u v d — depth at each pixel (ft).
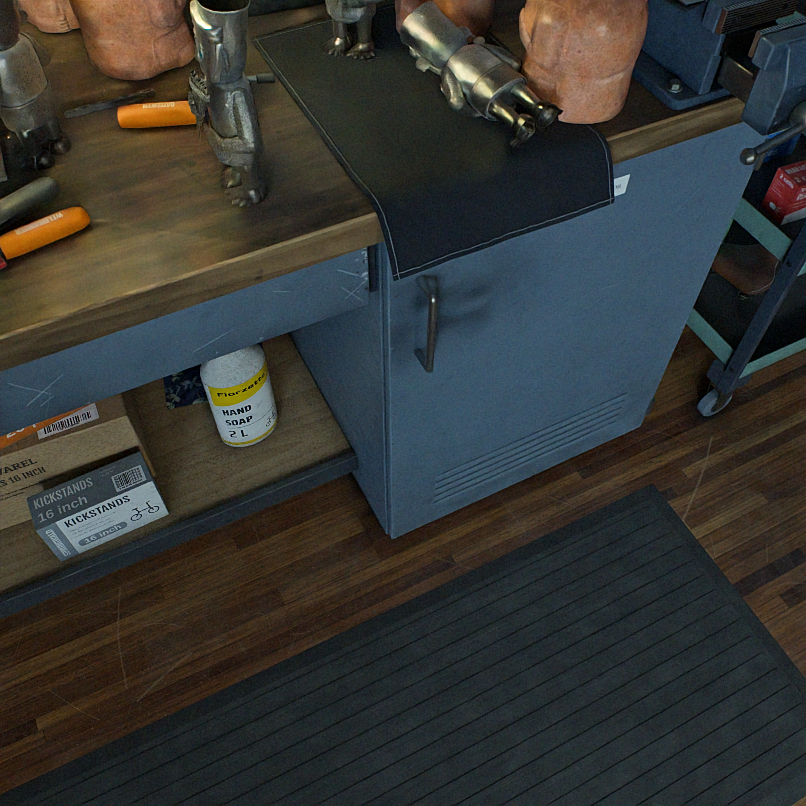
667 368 6.091
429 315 3.150
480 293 3.414
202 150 2.892
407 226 2.727
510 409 4.353
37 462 4.274
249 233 2.625
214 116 2.458
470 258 3.202
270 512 5.313
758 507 5.371
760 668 4.701
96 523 4.375
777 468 5.559
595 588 4.998
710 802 4.261
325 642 4.786
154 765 4.347
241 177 2.655
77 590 4.966
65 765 4.350
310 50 3.288
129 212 2.683
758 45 2.652
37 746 4.408
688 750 4.419
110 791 4.262
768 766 4.372
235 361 4.380
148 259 2.547
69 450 4.308
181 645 4.766
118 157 2.863
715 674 4.678
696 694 4.605
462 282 3.297
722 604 4.941
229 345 2.933
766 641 4.805
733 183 3.696
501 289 3.464
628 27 2.728
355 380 4.167
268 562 5.096
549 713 4.538
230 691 4.602
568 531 5.243
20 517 4.572
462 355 3.716
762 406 5.883
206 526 4.687
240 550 5.144
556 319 3.869
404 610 4.908
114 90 3.120
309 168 2.833
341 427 5.015
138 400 5.160
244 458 4.903
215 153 2.605
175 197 2.732
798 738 4.459
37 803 4.219
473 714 4.532
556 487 5.451
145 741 4.423
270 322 2.944
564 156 2.898
